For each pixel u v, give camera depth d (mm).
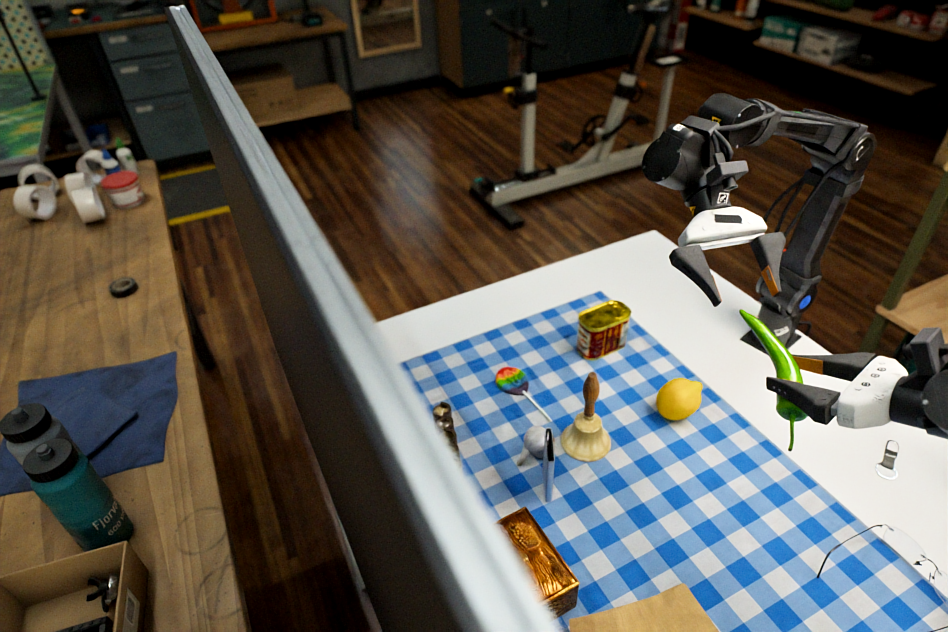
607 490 958
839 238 3108
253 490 2066
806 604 812
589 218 3343
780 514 915
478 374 1164
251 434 2254
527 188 3438
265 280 648
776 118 800
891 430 1029
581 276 1395
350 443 334
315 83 4617
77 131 3514
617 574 853
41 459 842
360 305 309
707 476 971
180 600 899
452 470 230
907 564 849
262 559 1873
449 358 1200
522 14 4564
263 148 460
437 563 202
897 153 3811
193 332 1541
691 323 1256
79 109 4045
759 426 1045
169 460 1097
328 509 1999
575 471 987
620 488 960
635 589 836
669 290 1343
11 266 1602
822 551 868
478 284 2915
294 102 4236
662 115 3626
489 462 1006
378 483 268
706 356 1181
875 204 3351
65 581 889
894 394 615
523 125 3243
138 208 1819
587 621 777
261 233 457
